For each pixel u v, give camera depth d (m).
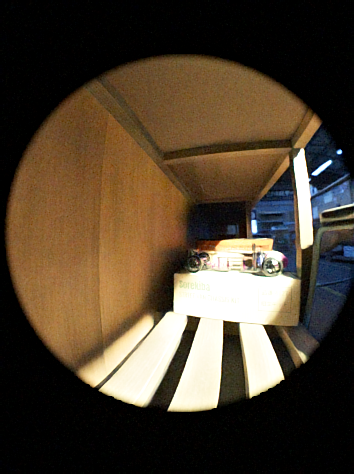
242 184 1.054
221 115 0.451
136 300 0.521
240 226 1.960
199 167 0.812
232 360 0.418
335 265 1.838
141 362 0.298
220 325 0.454
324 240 1.387
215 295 0.497
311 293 0.458
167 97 0.385
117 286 0.428
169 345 0.363
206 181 1.006
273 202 7.412
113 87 0.330
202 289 0.514
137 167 0.545
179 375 0.368
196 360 0.307
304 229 0.515
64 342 0.253
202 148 0.627
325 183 6.724
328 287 0.998
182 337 0.550
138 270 0.541
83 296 0.313
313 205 3.597
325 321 0.552
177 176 0.886
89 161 0.335
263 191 1.077
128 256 0.485
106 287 0.385
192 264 0.566
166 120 0.476
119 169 0.445
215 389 0.227
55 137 0.247
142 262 0.569
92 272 0.343
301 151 0.527
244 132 0.527
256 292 0.454
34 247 0.221
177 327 0.448
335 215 0.364
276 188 7.404
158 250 0.714
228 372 0.371
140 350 0.338
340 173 6.469
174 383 0.339
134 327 0.498
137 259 0.536
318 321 0.569
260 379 0.236
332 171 6.602
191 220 1.501
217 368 0.281
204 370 0.277
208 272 0.564
